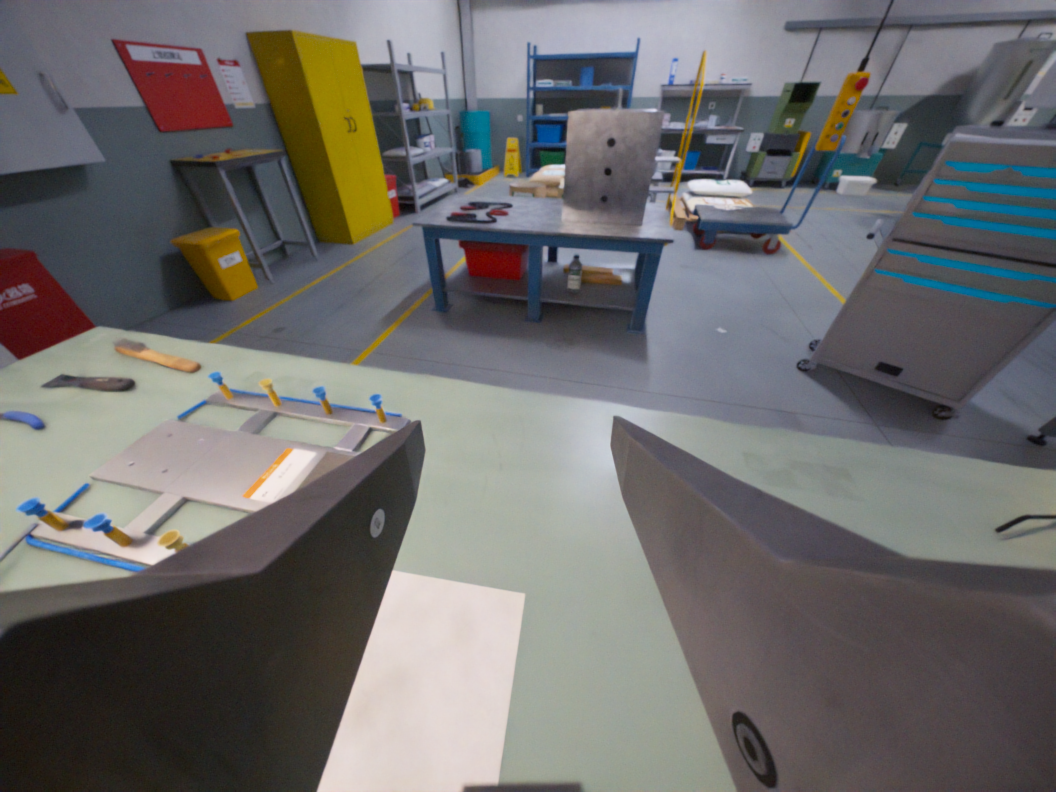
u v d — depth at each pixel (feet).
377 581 0.245
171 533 1.283
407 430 0.300
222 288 9.173
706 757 0.976
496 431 1.929
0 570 1.377
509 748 0.992
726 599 0.182
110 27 7.257
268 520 0.183
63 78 6.766
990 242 4.807
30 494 1.641
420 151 16.162
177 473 1.686
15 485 1.680
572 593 1.300
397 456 0.266
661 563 0.246
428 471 1.726
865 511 1.546
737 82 19.109
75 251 7.261
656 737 1.007
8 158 5.971
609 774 0.953
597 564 1.379
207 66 8.944
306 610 0.177
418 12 16.898
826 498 1.597
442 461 1.773
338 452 1.779
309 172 11.657
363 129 12.485
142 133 7.981
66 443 1.882
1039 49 15.117
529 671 1.125
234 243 9.137
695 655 0.215
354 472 0.231
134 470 1.701
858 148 18.300
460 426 1.960
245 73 9.882
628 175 6.772
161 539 1.262
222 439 1.852
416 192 15.751
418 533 1.482
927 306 5.325
